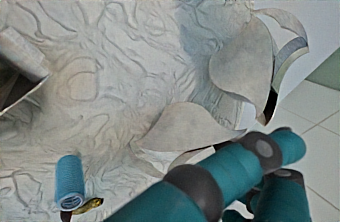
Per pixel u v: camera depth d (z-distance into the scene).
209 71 0.253
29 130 0.206
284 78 0.367
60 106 0.208
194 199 0.054
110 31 0.193
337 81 0.625
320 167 0.452
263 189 0.079
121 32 0.198
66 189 0.198
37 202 0.258
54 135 0.221
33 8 0.158
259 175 0.068
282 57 0.193
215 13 0.233
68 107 0.212
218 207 0.055
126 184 0.318
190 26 0.228
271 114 0.199
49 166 0.239
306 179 0.438
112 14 0.186
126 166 0.298
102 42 0.195
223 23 0.245
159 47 0.224
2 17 0.153
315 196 0.406
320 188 0.416
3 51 0.080
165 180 0.062
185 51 0.242
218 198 0.056
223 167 0.064
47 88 0.193
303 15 0.304
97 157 0.264
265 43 0.207
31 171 0.231
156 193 0.054
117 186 0.311
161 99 0.263
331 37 0.367
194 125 0.223
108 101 0.230
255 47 0.215
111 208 0.332
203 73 0.272
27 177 0.233
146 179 0.334
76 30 0.179
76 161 0.239
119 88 0.228
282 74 0.198
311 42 0.348
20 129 0.202
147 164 0.232
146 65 0.228
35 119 0.203
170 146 0.220
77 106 0.216
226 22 0.246
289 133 0.083
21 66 0.086
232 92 0.215
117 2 0.183
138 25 0.202
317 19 0.323
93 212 0.317
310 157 0.477
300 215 0.060
